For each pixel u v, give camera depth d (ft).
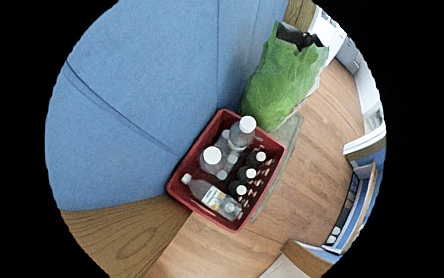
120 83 0.310
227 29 0.599
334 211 2.797
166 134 0.786
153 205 0.970
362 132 3.619
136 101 0.423
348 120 3.756
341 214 2.697
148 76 0.402
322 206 2.911
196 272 2.448
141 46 0.286
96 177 0.374
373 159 1.833
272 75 0.877
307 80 0.986
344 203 2.776
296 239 2.676
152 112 0.550
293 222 2.854
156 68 0.410
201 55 0.597
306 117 3.713
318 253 1.721
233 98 1.905
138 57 0.307
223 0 0.359
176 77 0.551
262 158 1.461
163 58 0.405
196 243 2.763
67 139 0.190
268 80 0.938
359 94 4.278
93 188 0.367
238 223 1.167
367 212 1.184
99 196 0.419
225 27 0.568
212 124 1.347
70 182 0.224
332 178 3.141
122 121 0.417
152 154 0.753
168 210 1.076
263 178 1.387
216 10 0.409
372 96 2.460
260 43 1.359
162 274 2.331
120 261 0.232
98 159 0.360
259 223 2.906
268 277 2.038
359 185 2.839
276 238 2.745
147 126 0.572
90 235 0.218
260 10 0.686
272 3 0.703
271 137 1.305
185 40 0.427
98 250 0.183
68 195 0.206
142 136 0.577
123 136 0.451
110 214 0.471
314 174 3.212
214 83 0.979
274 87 0.938
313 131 3.581
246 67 1.505
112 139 0.398
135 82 0.365
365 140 2.115
